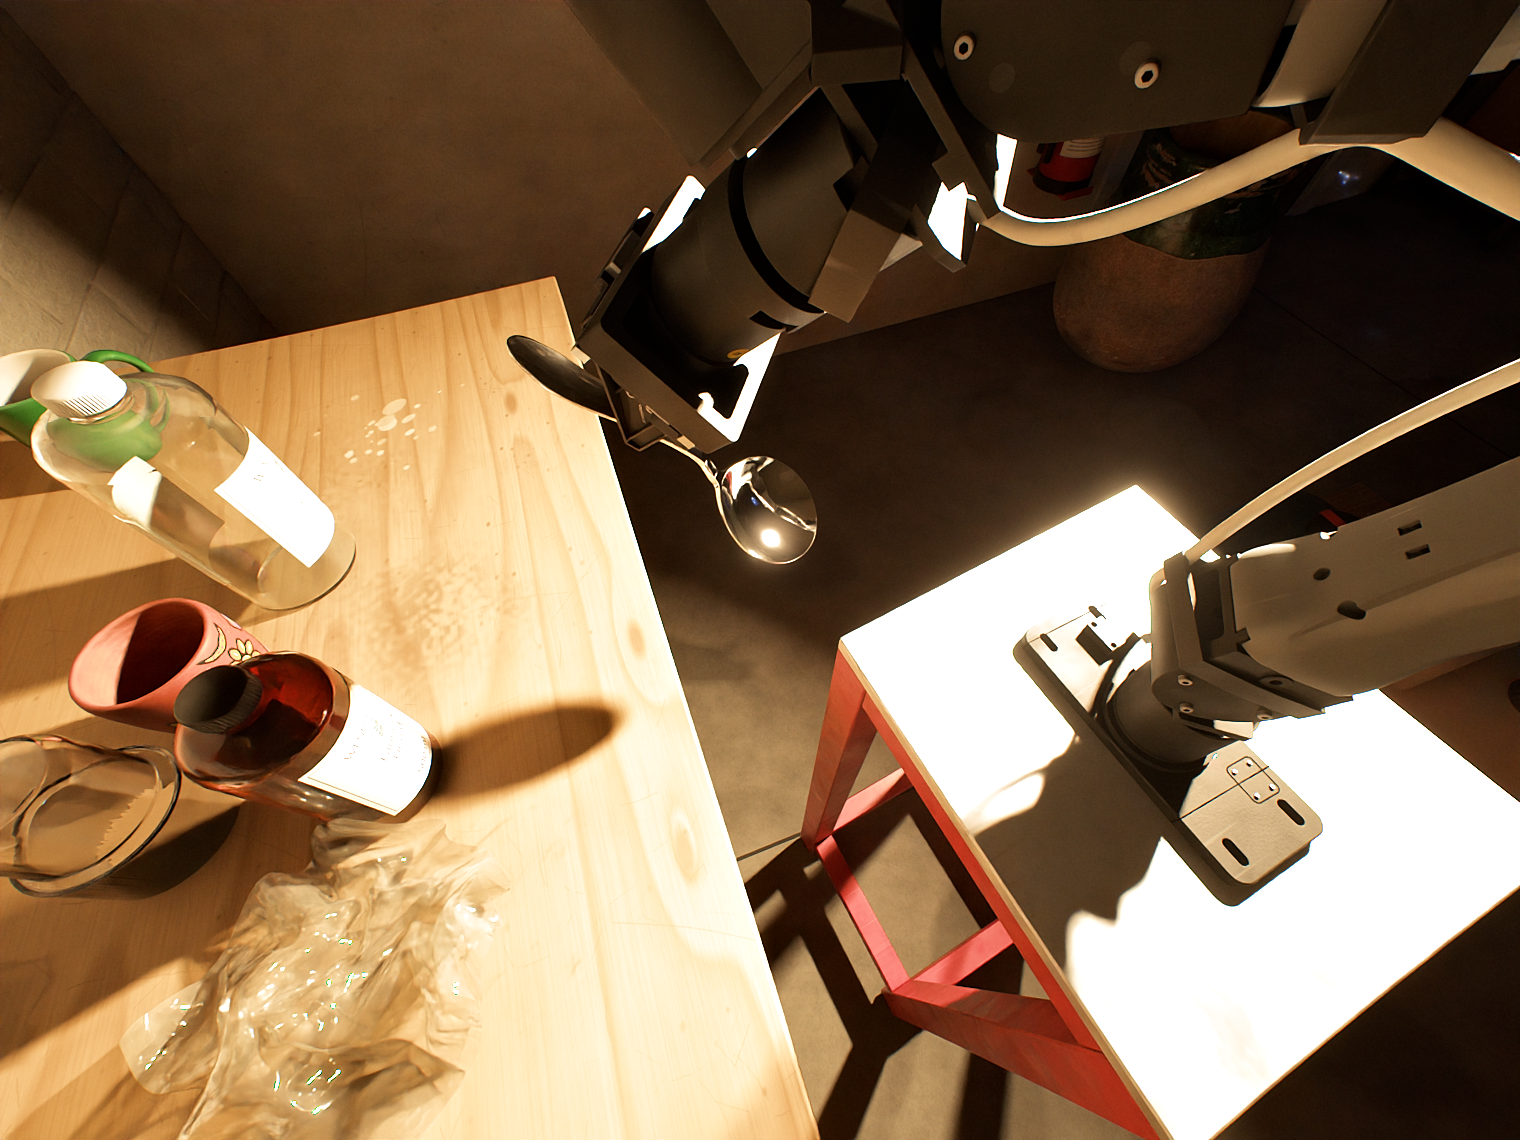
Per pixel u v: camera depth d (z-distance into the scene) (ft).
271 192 4.078
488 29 3.819
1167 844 1.269
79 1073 1.201
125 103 3.592
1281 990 1.140
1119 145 6.033
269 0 3.461
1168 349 5.657
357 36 3.662
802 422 6.078
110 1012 1.247
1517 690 2.808
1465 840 1.269
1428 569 0.781
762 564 5.184
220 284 4.207
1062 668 1.448
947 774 1.356
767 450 5.888
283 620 1.713
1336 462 0.880
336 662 1.638
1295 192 7.508
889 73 0.494
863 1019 3.491
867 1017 3.496
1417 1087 3.334
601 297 0.849
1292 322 6.682
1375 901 1.213
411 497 1.944
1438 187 7.417
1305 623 0.889
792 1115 1.122
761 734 4.397
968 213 0.687
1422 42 0.397
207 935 1.307
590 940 1.275
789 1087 1.142
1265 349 6.466
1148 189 5.157
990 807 1.316
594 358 0.786
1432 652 0.838
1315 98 0.456
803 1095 1.136
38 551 1.865
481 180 4.410
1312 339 6.522
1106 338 5.779
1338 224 7.626
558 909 1.307
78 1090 1.188
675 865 1.348
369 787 1.234
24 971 1.292
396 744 1.284
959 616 1.567
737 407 0.869
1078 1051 1.235
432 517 1.898
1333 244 7.411
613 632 1.664
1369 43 0.403
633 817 1.404
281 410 2.179
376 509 1.921
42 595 1.780
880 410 6.141
